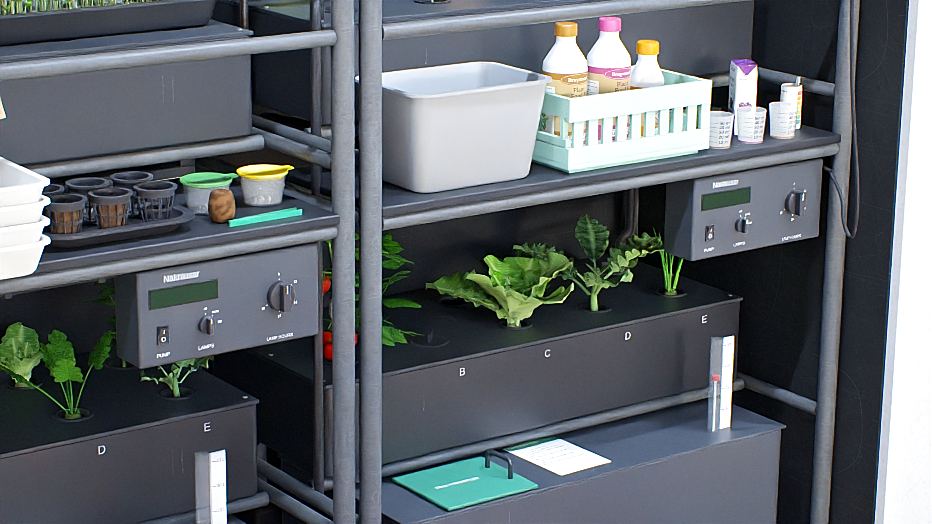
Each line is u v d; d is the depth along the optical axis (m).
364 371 3.110
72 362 3.070
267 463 3.420
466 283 3.638
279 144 3.128
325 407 3.319
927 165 3.542
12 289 2.752
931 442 3.706
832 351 3.667
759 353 3.860
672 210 3.462
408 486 3.383
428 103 3.080
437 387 3.435
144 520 3.171
